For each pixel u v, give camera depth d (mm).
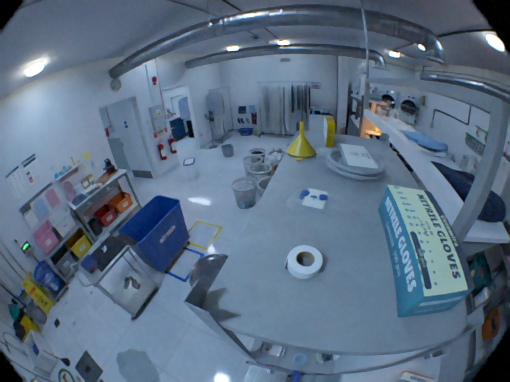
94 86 2097
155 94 3511
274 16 1237
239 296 223
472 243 203
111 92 2478
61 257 1746
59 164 1844
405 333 123
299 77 4957
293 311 196
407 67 3217
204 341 1326
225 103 6377
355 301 189
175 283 1903
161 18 1404
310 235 303
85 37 961
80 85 1826
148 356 1107
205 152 5338
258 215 360
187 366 1083
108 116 3806
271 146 5270
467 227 190
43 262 1401
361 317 168
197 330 1424
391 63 3432
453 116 1891
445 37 658
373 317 162
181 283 1905
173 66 3733
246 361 1127
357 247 265
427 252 156
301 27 2366
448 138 2218
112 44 1595
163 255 1889
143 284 1722
